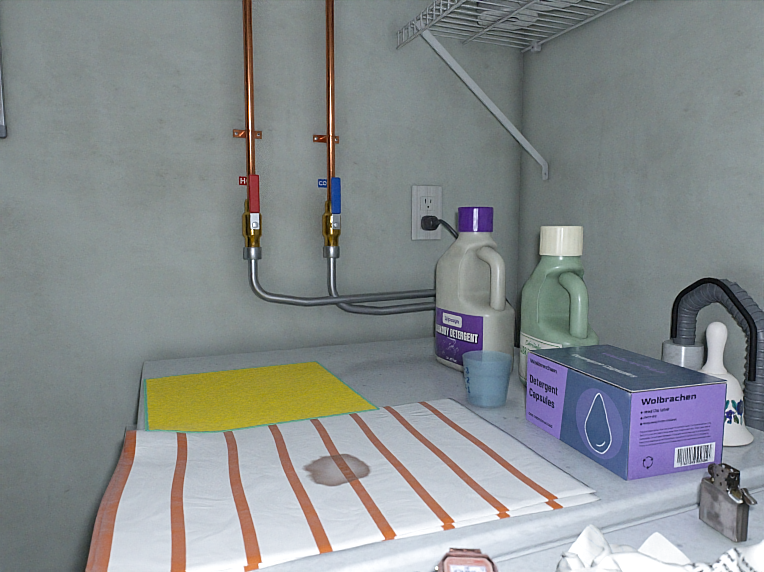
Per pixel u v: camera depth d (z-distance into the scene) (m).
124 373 0.973
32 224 0.899
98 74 0.914
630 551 0.370
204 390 0.774
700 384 0.522
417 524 0.426
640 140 0.934
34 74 0.880
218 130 0.993
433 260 1.183
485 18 1.033
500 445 0.579
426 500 0.463
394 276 1.152
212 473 0.515
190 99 0.970
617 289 0.993
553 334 0.733
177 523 0.428
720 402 0.532
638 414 0.504
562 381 0.595
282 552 0.390
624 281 0.978
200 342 1.017
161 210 0.970
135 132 0.943
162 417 0.667
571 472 0.525
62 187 0.910
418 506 0.453
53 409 0.936
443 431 0.621
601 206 1.021
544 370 0.627
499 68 1.199
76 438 0.954
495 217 1.232
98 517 0.440
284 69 1.027
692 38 0.838
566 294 0.768
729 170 0.792
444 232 1.187
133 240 0.958
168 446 0.567
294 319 1.080
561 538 0.445
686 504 0.497
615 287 0.997
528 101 1.208
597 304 1.040
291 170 1.050
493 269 0.845
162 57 0.947
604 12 0.984
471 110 1.183
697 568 0.335
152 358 0.988
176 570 0.369
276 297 1.020
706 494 0.429
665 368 0.576
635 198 0.948
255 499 0.467
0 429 0.909
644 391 0.505
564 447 0.584
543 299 0.761
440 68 1.146
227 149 1.002
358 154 1.097
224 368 0.902
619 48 0.968
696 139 0.838
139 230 0.960
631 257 0.961
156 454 0.552
